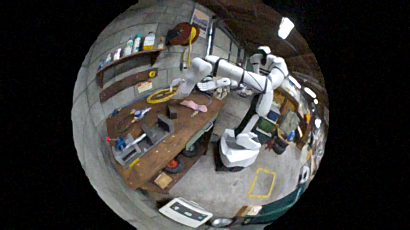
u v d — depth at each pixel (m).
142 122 0.461
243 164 0.947
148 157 0.303
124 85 0.488
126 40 0.225
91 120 0.163
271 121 1.193
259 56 0.507
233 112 2.398
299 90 2.258
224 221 0.258
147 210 0.144
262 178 0.875
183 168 0.890
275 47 1.054
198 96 0.812
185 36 0.503
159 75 0.807
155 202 0.441
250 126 0.807
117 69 0.350
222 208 0.551
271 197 0.375
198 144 1.114
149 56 0.577
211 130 0.972
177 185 0.845
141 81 0.653
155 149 0.344
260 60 0.527
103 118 0.356
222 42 1.462
